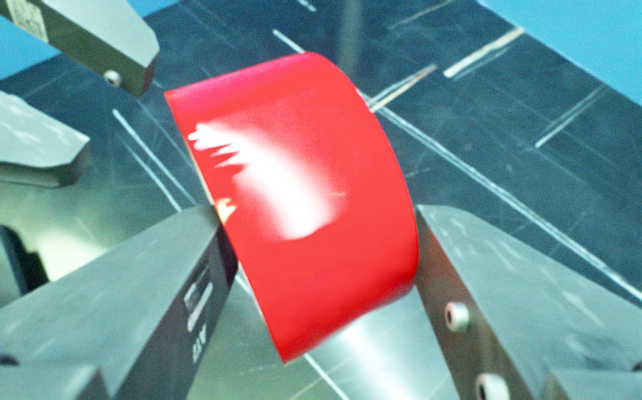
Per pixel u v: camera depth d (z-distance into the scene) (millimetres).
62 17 121
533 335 61
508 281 76
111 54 130
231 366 391
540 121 532
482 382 60
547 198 473
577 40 564
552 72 577
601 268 428
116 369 54
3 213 488
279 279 92
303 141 96
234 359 394
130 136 543
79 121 560
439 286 92
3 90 596
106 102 577
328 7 671
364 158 99
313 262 95
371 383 379
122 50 127
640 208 463
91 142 540
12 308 68
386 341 398
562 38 581
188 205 485
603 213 461
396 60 601
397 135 528
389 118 544
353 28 641
